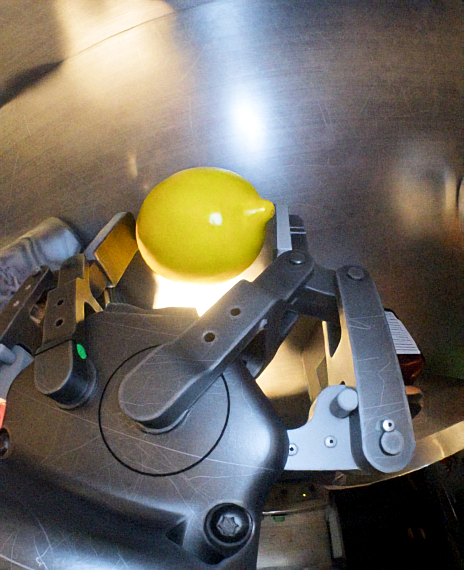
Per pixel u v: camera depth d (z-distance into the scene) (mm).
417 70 92
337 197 147
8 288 104
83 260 88
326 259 175
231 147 129
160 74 102
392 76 97
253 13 82
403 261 175
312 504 1501
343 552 1460
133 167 134
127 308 71
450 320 219
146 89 106
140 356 58
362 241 165
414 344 153
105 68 96
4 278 103
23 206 142
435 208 146
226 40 91
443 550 1377
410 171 132
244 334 53
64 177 133
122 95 107
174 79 104
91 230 158
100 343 62
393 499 2756
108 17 67
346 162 132
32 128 110
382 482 3200
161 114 116
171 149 129
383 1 71
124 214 113
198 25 86
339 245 168
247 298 60
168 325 64
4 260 100
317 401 53
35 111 104
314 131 122
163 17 81
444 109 103
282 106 114
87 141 121
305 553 1532
